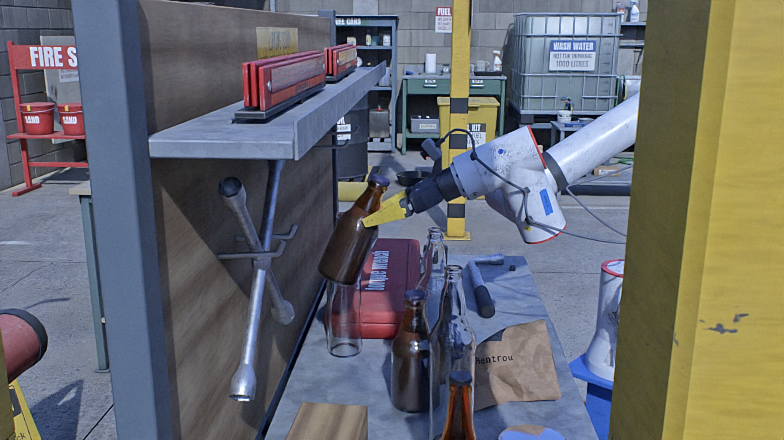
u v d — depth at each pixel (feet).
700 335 1.216
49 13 23.601
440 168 3.963
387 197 20.515
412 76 26.559
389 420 3.836
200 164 2.690
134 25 1.992
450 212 16.363
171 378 2.423
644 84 1.444
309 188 5.149
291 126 2.385
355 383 4.235
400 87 29.019
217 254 2.928
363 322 4.787
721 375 1.233
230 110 2.845
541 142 29.260
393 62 26.919
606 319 4.652
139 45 2.029
